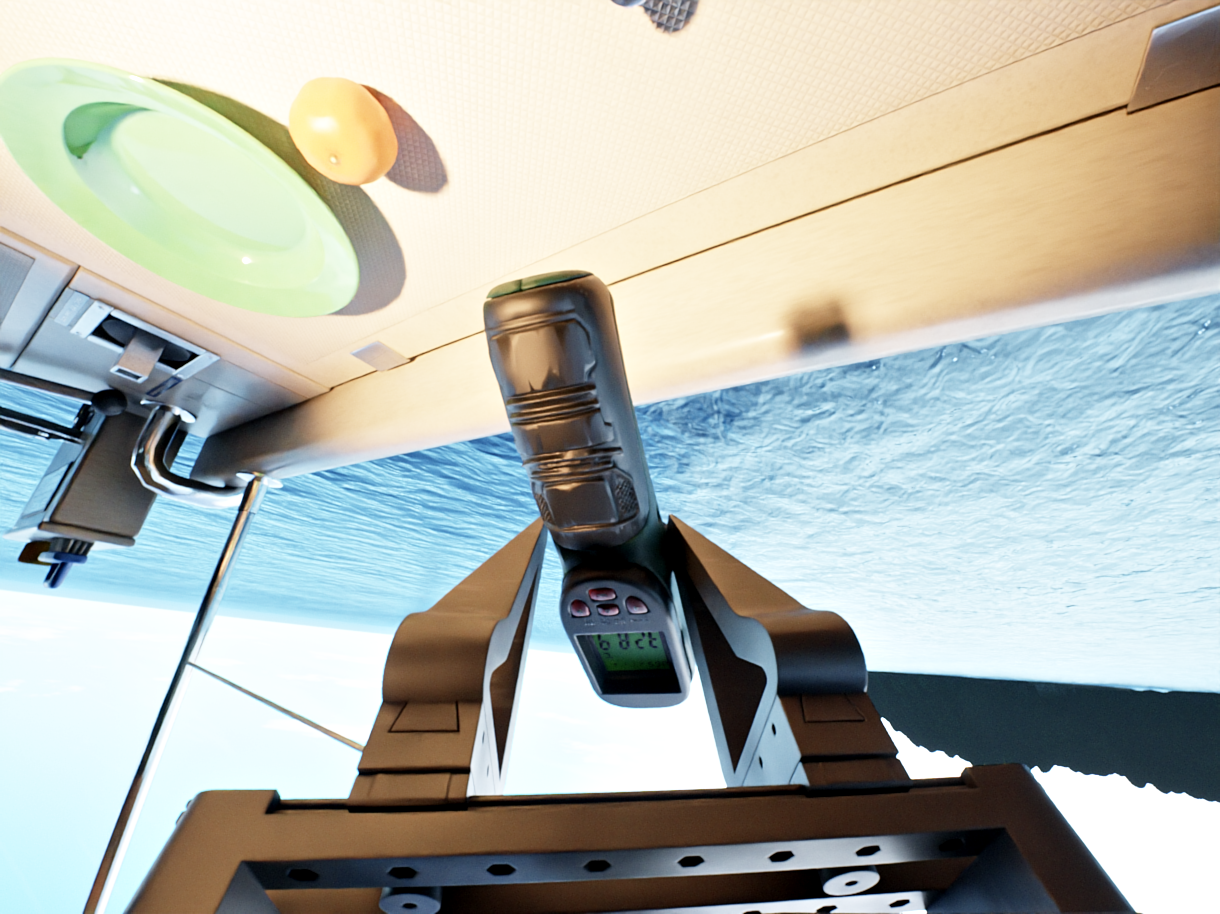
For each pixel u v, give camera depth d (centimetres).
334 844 6.9
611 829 7.3
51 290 51.3
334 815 7.3
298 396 71.2
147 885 6.4
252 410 77.8
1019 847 7.3
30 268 47.9
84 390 72.7
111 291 50.6
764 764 9.8
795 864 7.7
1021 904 7.2
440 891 7.7
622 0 21.2
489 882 7.4
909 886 8.7
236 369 64.9
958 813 7.7
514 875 7.3
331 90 26.2
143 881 6.5
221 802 7.3
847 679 9.4
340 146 27.2
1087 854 7.2
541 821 7.4
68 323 57.2
